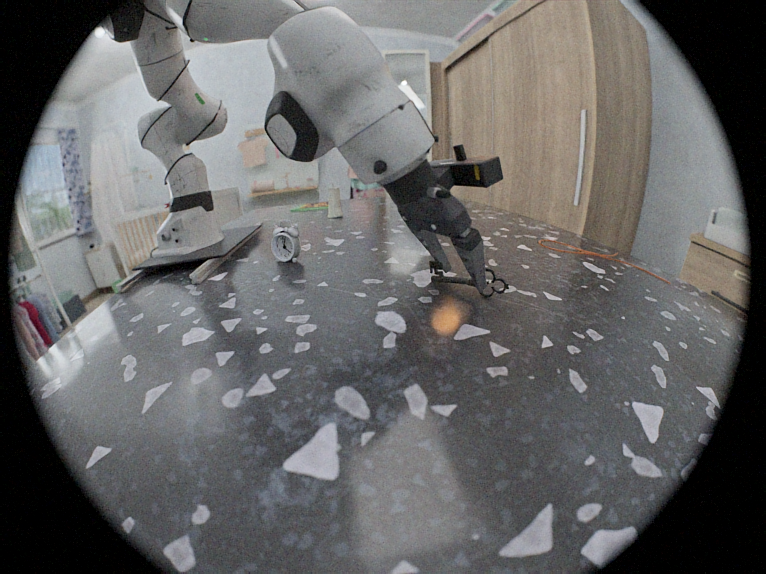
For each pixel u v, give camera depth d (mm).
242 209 2290
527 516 73
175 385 160
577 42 423
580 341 196
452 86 1330
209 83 1646
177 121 367
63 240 1264
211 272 409
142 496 65
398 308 286
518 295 296
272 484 100
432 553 66
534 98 713
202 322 256
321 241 566
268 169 2161
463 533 74
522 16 571
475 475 104
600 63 402
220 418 139
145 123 330
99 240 1861
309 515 86
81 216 1479
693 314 178
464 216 210
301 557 63
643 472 64
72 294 1271
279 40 128
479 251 229
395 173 205
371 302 301
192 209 462
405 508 91
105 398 121
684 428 69
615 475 73
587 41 387
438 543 71
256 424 140
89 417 95
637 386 125
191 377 172
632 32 340
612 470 77
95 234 1786
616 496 61
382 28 1732
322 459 120
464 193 1494
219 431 129
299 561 61
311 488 102
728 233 214
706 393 78
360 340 233
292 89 167
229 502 84
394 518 86
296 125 192
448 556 63
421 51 1269
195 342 219
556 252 450
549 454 104
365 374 191
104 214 1467
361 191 2297
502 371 181
